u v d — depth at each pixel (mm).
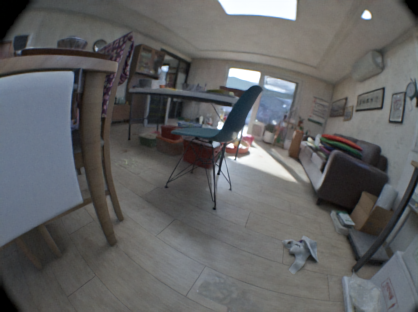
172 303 371
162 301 368
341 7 589
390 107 849
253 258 645
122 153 1470
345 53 1433
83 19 1025
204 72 4430
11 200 85
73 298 208
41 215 163
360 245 622
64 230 444
